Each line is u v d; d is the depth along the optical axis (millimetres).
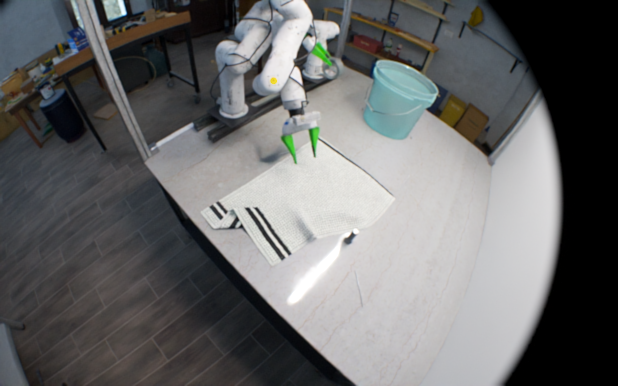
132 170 1873
